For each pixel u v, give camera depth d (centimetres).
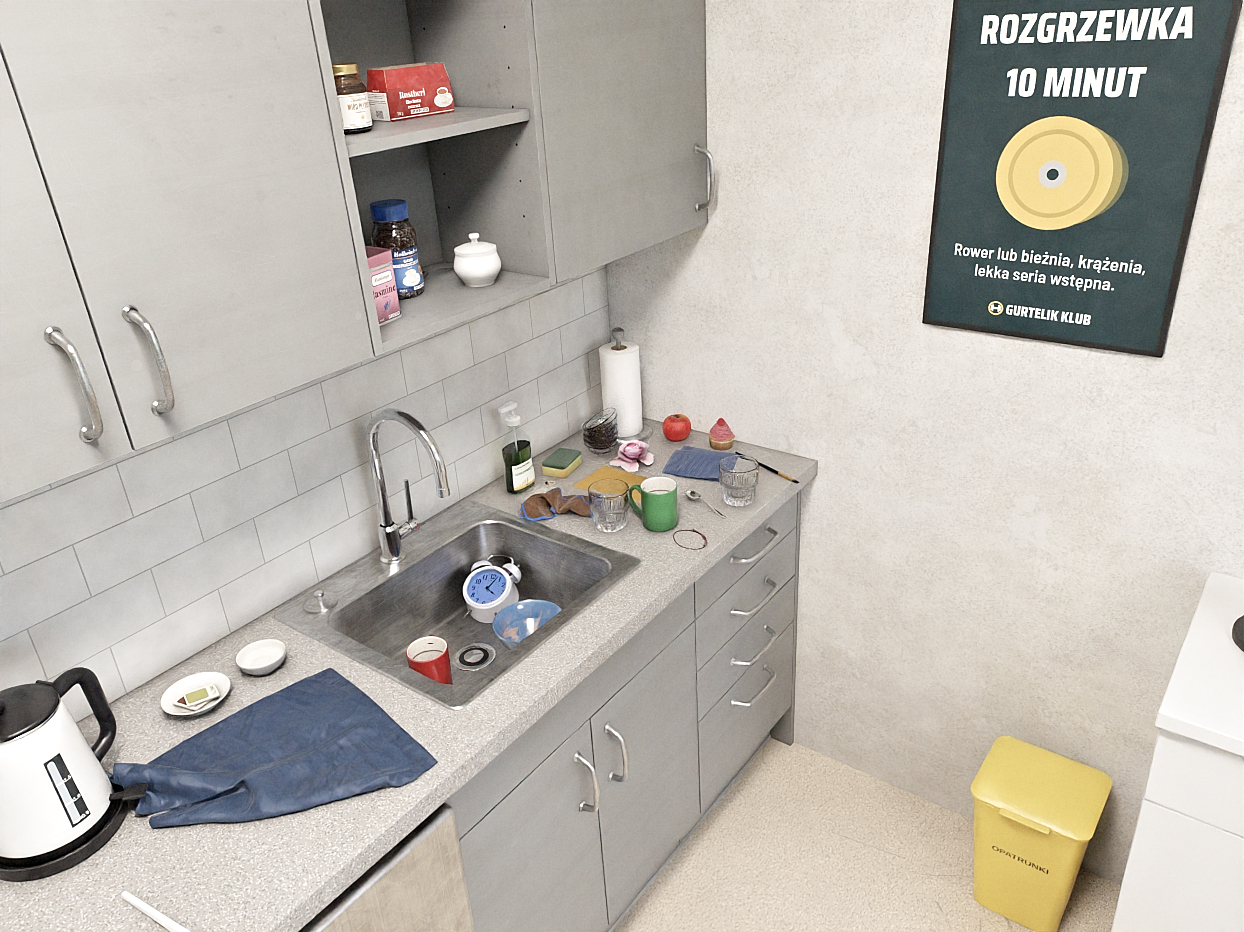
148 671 169.6
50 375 115.5
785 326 222.8
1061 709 219.4
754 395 235.7
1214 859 160.8
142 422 125.7
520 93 170.1
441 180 190.3
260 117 129.1
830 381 221.4
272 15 127.3
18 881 132.8
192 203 124.4
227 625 180.4
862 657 248.0
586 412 255.1
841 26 188.9
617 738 186.6
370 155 179.1
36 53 106.9
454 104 180.4
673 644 202.5
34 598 151.1
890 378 212.0
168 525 166.1
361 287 148.9
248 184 129.9
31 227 110.3
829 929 221.7
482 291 177.7
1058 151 173.4
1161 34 158.1
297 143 134.3
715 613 215.3
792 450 235.4
